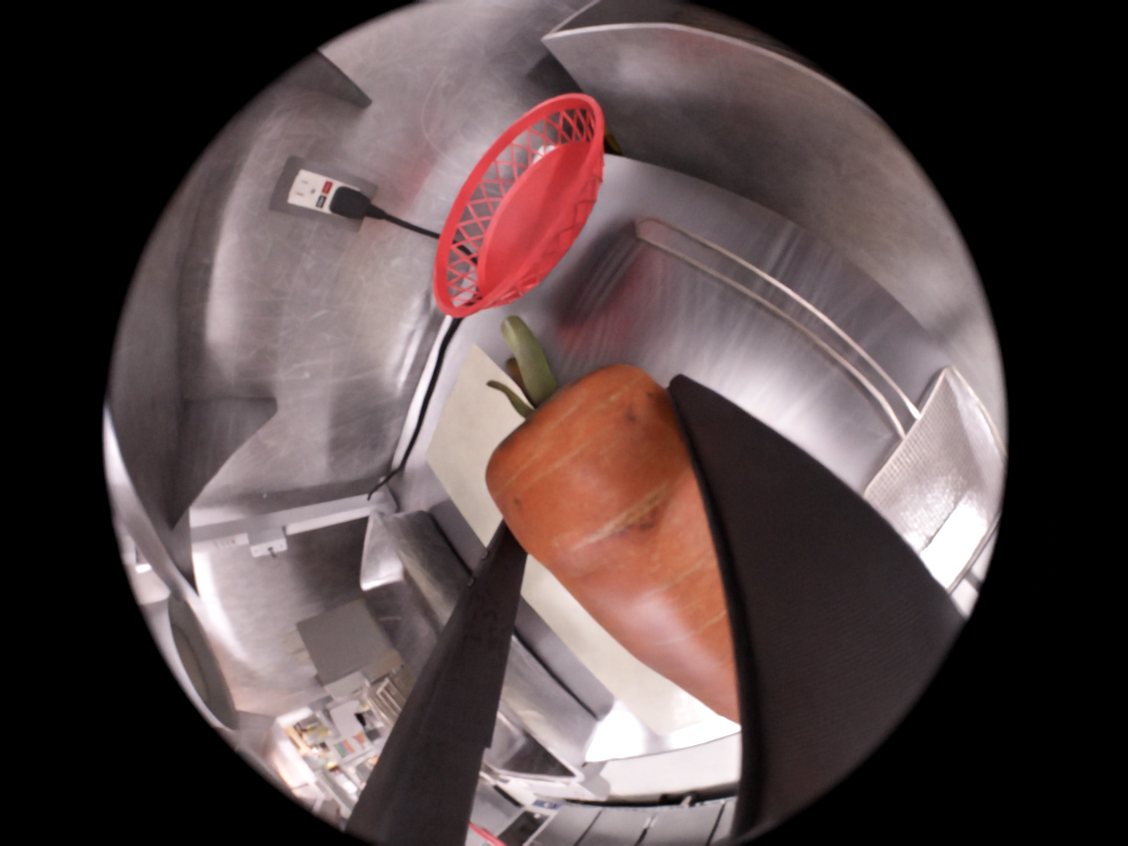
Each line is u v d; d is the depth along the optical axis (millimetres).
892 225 100
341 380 372
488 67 171
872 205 105
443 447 433
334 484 484
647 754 263
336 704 1488
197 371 181
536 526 58
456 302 398
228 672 430
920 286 116
